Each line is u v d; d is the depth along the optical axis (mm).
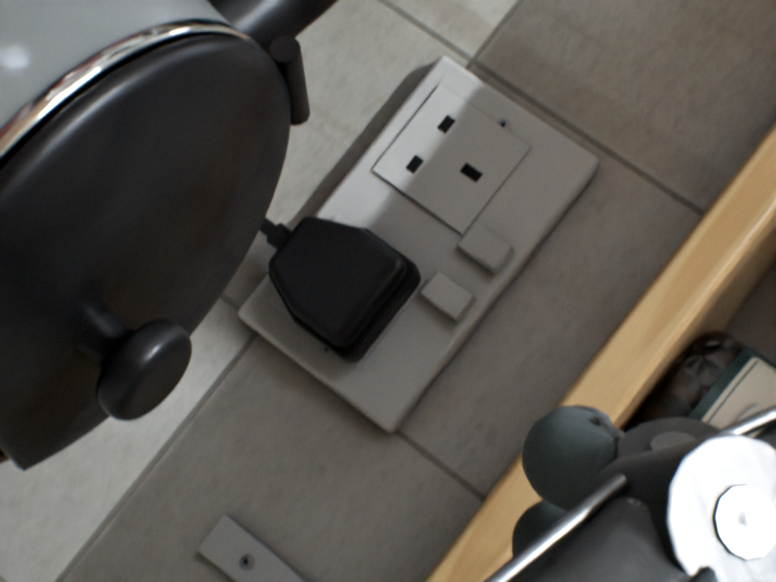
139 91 277
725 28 622
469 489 590
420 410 602
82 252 287
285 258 589
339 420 606
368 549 591
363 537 592
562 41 632
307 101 344
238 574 592
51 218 273
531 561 162
